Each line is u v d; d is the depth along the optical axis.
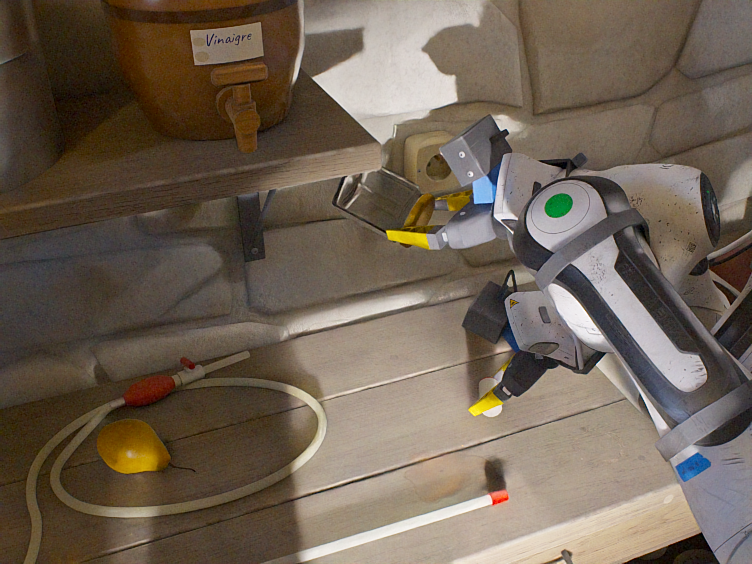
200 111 0.744
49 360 1.054
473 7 1.028
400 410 1.033
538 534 0.863
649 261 0.604
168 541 0.862
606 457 0.954
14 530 0.877
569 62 1.122
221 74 0.677
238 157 0.741
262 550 0.850
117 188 0.692
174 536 0.868
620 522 0.911
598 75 1.150
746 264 1.280
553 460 0.952
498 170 0.833
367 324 1.194
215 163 0.730
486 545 0.850
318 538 0.862
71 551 0.852
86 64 0.890
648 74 1.182
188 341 1.115
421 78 1.049
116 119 0.831
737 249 1.320
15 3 0.663
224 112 0.734
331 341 1.160
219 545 0.856
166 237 1.038
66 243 0.992
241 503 0.906
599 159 1.229
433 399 1.050
